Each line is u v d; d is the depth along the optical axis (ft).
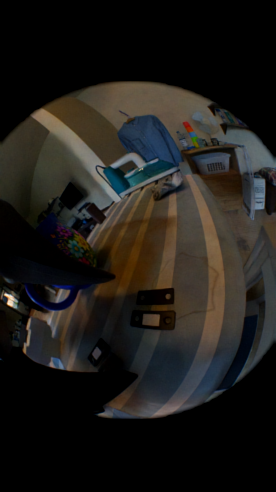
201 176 2.574
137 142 2.186
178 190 0.636
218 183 2.291
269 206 1.164
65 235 0.391
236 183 1.842
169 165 2.598
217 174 2.133
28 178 4.377
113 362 0.208
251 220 2.141
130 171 1.156
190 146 1.765
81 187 5.703
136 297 0.351
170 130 1.978
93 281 0.178
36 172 4.526
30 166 3.362
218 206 0.360
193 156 2.544
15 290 7.984
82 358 0.257
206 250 0.298
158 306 0.287
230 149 1.090
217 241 0.286
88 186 5.557
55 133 0.898
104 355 0.243
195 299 0.236
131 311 0.324
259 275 0.283
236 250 0.226
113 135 2.148
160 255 0.405
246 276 0.399
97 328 0.342
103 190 5.634
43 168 4.289
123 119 1.862
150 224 0.569
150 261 0.416
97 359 0.230
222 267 0.233
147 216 0.640
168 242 0.420
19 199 5.290
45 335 0.323
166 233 0.457
